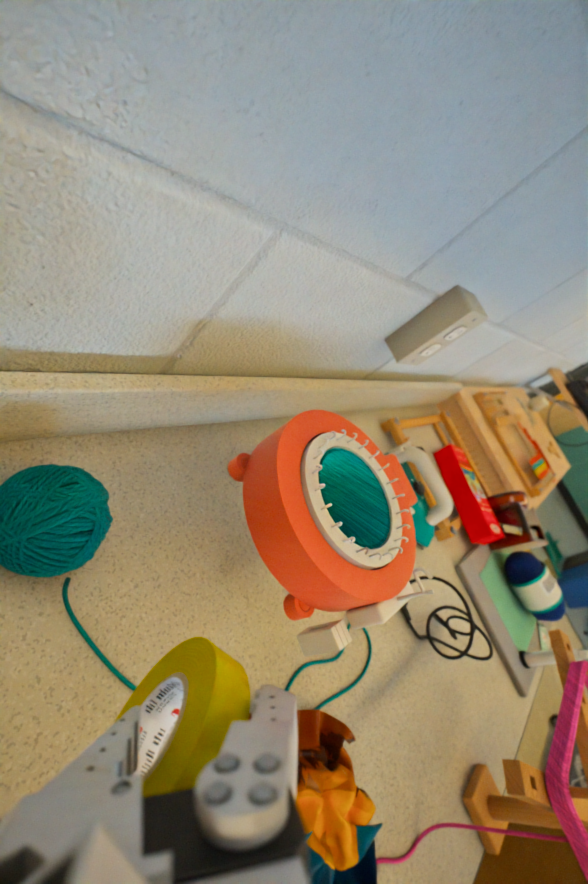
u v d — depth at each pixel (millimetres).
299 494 311
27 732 260
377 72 211
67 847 62
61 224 217
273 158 234
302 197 270
